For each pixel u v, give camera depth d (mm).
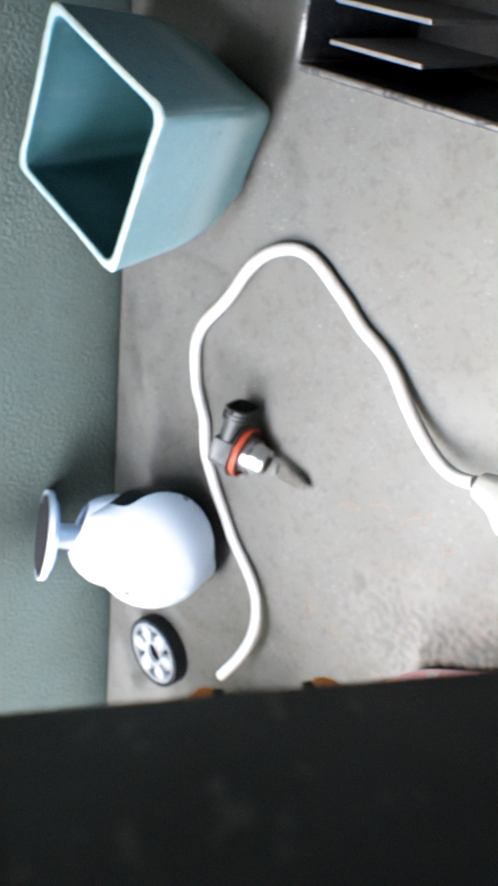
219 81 428
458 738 68
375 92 328
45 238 546
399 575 479
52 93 451
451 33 369
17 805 65
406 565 473
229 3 461
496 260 390
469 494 432
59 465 626
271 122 462
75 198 467
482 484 399
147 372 596
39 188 467
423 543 461
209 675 636
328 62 357
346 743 70
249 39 458
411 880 52
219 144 426
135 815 62
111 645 728
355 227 440
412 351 435
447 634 465
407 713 74
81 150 487
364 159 426
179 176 422
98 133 486
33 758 73
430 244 412
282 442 518
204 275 530
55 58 437
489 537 430
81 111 469
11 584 642
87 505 626
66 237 555
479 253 395
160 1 497
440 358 424
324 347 476
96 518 551
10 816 64
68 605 689
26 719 81
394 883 52
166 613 656
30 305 558
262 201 481
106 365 618
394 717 73
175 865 56
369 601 500
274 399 514
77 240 562
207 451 563
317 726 73
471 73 372
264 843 57
